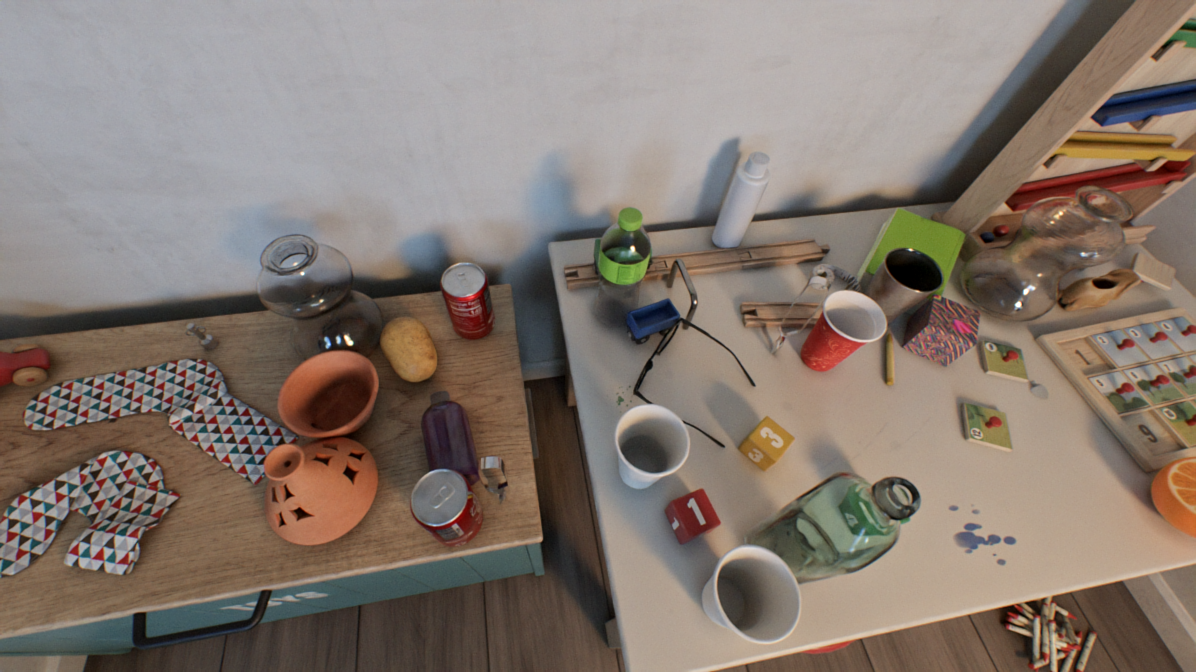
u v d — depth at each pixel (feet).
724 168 2.623
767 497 2.026
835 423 2.215
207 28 1.686
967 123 2.656
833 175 2.810
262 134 2.030
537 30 1.877
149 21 1.641
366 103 1.997
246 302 2.846
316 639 3.127
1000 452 2.175
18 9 1.555
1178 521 1.930
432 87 1.990
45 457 2.173
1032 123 2.329
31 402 2.296
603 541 1.921
